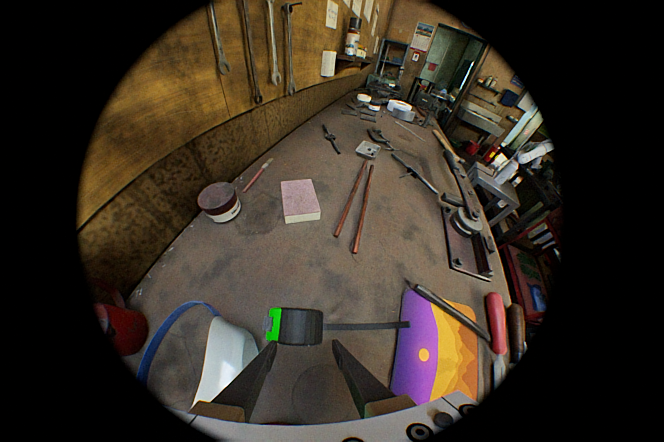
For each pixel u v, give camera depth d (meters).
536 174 1.036
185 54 0.143
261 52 0.256
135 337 0.136
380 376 0.164
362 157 0.477
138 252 0.204
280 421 0.127
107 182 0.122
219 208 0.251
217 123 0.248
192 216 0.302
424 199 0.384
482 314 0.213
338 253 0.272
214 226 0.281
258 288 0.224
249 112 0.347
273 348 0.108
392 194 0.381
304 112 0.620
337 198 0.354
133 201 0.179
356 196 0.364
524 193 1.476
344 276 0.248
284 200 0.303
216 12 0.140
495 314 0.193
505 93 1.893
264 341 0.182
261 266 0.245
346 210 0.322
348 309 0.217
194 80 0.174
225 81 0.222
